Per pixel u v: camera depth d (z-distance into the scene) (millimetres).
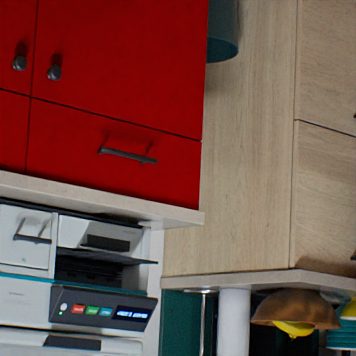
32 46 2313
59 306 2381
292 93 2831
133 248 2566
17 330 2345
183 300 3226
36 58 2317
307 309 2813
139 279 2578
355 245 2901
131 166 2461
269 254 2816
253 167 2920
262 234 2850
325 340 3635
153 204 2475
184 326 3218
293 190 2776
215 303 3298
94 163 2392
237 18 2954
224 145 3040
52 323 2398
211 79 3135
